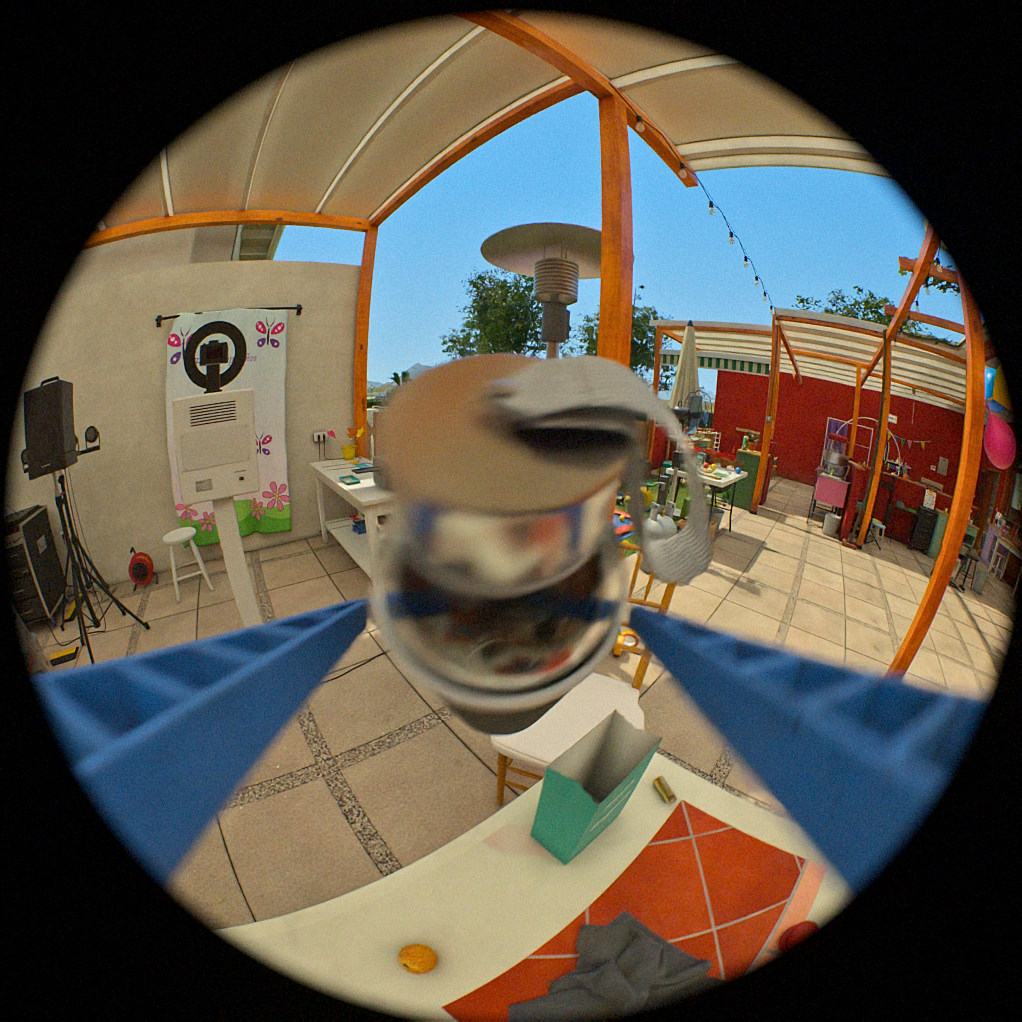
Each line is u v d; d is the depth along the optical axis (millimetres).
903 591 2307
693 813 390
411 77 776
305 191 1761
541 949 207
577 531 51
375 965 157
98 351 1234
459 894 284
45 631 899
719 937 174
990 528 2618
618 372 53
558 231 1313
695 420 2762
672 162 1284
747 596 2459
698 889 261
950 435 4270
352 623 80
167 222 1165
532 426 53
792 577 2755
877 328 2618
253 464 1213
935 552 3046
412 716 1394
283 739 1124
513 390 51
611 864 329
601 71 728
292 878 578
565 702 997
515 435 52
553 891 294
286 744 1105
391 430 52
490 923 245
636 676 1053
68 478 1282
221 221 1521
